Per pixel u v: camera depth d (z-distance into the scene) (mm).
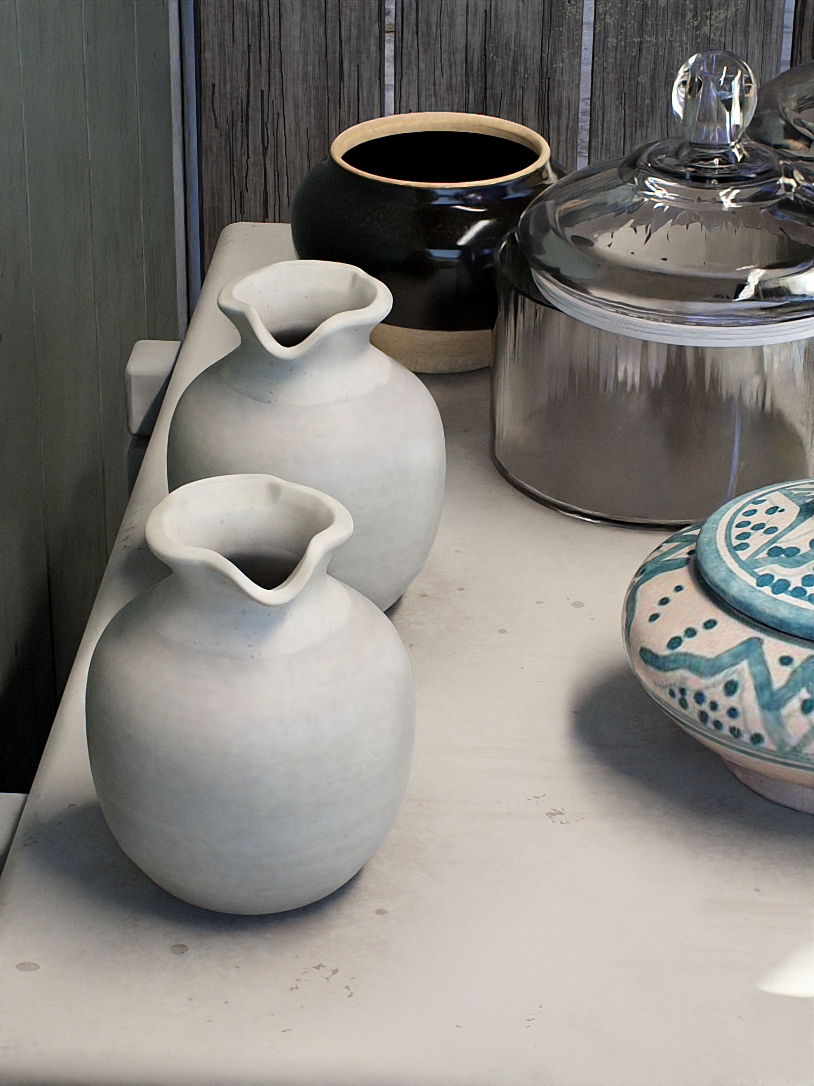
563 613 1173
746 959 957
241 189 2132
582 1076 902
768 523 1039
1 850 1042
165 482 1280
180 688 920
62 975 945
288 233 1560
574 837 1023
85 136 1684
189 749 917
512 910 981
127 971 947
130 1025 921
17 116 1475
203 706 916
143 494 1270
